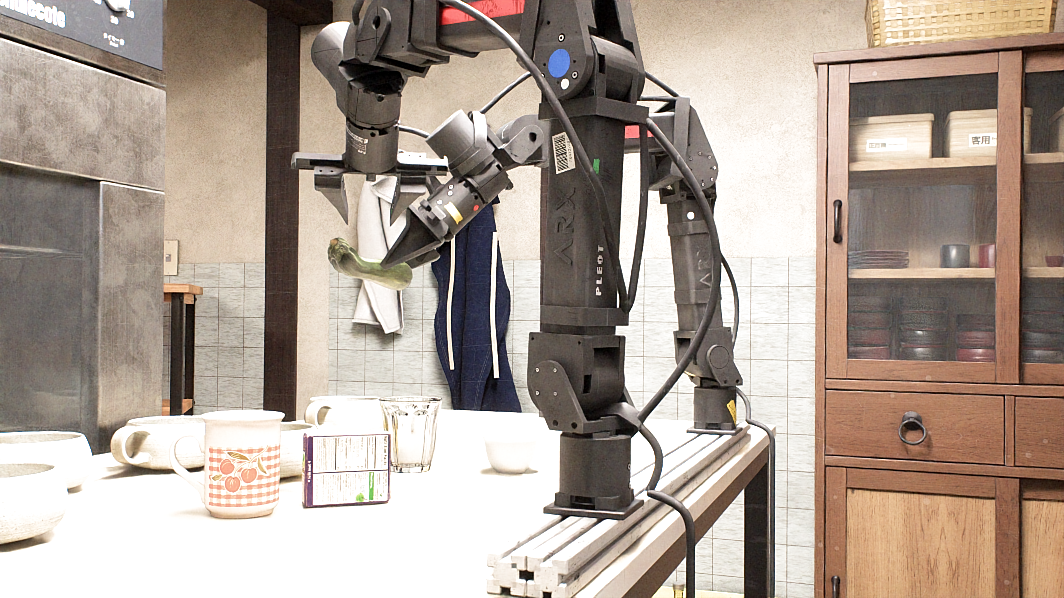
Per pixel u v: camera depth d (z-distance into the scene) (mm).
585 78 800
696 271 1380
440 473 1209
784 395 2676
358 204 3130
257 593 684
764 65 2709
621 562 779
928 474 2182
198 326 3325
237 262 3281
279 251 3220
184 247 3353
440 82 3039
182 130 3362
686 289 1390
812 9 2668
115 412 1594
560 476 829
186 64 3359
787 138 2686
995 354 2144
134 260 1632
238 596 677
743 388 2713
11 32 1404
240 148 3282
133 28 1626
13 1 1405
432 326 3033
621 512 794
